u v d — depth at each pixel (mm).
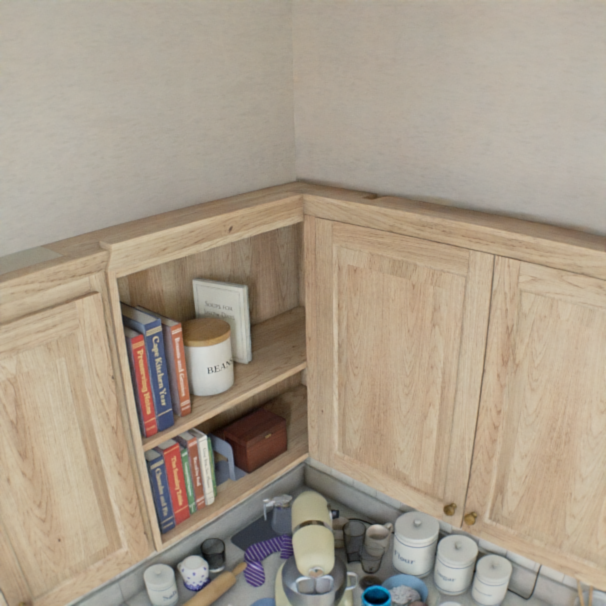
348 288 1582
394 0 1583
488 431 1414
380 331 1553
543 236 1172
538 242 1165
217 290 1725
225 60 1695
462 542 1903
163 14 1500
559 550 1368
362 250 1514
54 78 1330
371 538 2125
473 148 1578
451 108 1583
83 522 1293
